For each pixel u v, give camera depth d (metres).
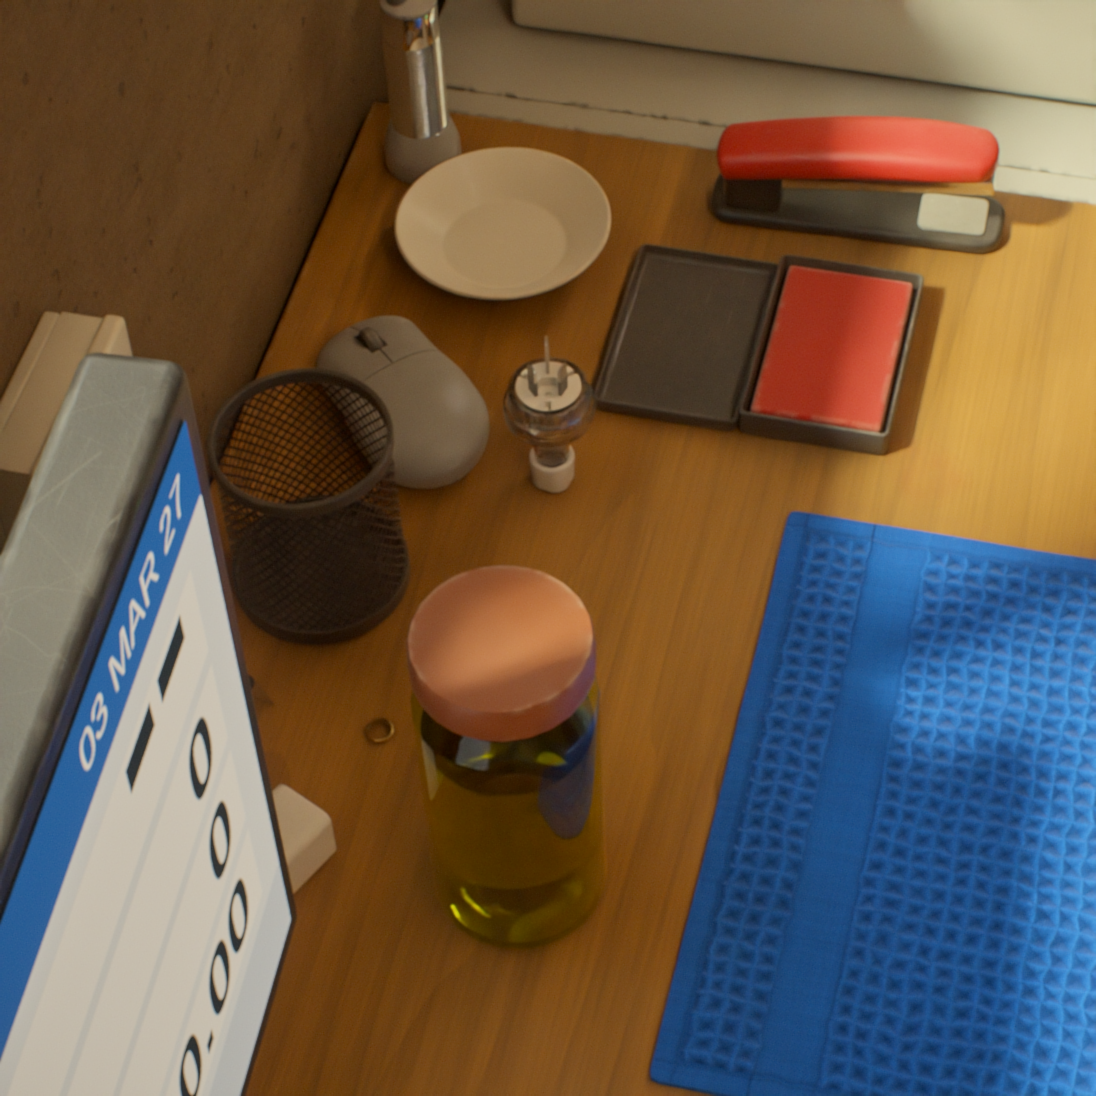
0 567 0.766
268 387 1.222
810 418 1.305
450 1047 1.115
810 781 1.187
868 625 1.240
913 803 1.179
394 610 1.258
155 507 0.795
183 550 0.829
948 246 1.387
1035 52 1.473
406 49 1.370
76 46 1.067
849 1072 1.099
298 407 1.339
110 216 1.135
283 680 1.235
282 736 1.215
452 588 1.049
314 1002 1.130
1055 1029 1.108
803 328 1.342
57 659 0.744
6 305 1.042
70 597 0.757
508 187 1.413
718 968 1.131
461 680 1.021
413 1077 1.107
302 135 1.381
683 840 1.174
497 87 1.525
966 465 1.301
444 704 1.017
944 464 1.302
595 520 1.287
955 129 1.362
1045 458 1.302
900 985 1.123
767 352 1.333
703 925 1.144
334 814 1.188
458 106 1.516
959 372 1.339
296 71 1.353
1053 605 1.243
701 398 1.330
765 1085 1.096
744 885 1.155
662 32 1.525
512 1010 1.125
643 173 1.434
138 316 1.188
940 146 1.354
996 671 1.221
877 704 1.212
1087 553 1.265
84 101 1.085
